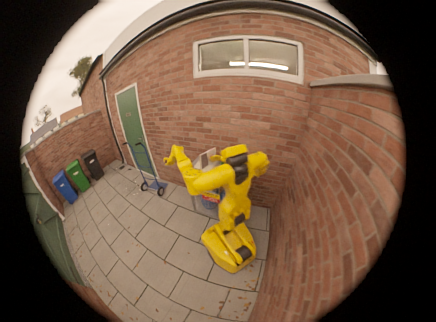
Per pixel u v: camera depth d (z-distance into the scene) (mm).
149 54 993
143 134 1855
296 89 759
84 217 1088
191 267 934
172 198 1930
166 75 1129
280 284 407
